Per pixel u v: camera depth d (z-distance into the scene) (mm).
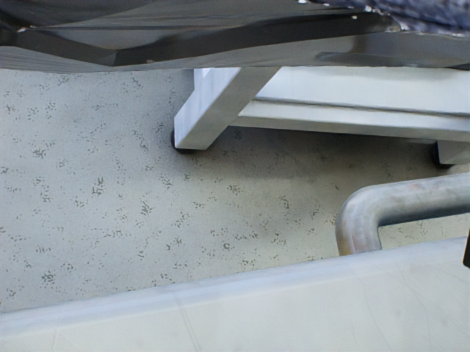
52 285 966
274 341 126
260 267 1047
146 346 120
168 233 1023
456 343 135
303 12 55
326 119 967
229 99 884
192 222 1036
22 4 61
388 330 132
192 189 1047
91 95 1040
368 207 244
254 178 1076
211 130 973
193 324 123
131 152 1036
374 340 131
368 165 1131
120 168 1027
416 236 1124
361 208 244
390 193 248
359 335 130
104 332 119
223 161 1070
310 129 990
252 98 884
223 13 56
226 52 66
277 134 1102
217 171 1064
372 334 131
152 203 1027
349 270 133
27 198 984
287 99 947
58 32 66
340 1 53
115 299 122
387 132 1012
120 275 992
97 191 1011
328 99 961
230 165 1071
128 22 61
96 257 989
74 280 975
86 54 73
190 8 55
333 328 129
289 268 132
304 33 59
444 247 140
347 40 59
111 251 997
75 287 973
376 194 247
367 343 130
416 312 134
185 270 1017
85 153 1019
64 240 984
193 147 1029
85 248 988
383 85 989
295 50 64
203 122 947
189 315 123
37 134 1007
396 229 1118
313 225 1083
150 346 120
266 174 1083
